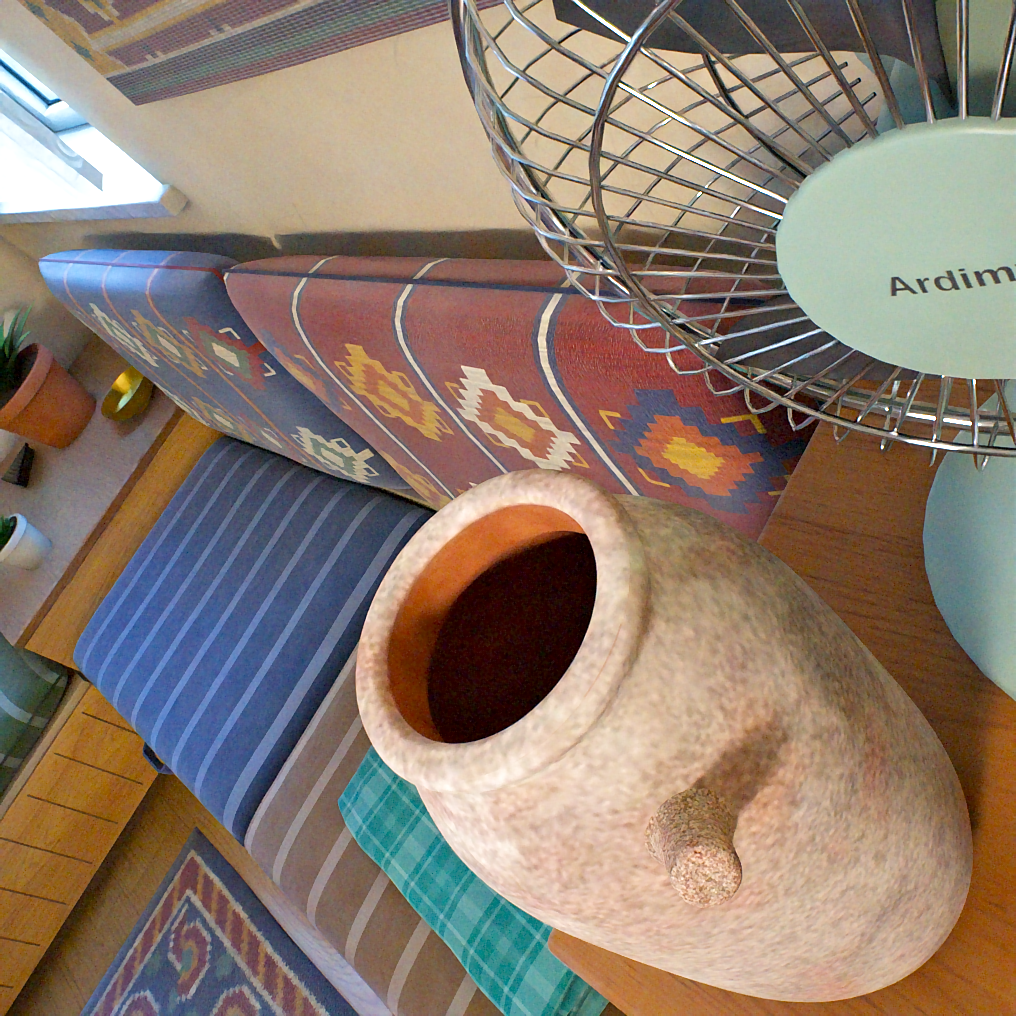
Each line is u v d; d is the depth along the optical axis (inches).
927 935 12.93
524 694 14.08
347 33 27.71
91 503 76.64
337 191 39.73
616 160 8.47
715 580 9.87
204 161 44.67
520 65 25.67
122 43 36.47
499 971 33.82
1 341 83.96
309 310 37.18
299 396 50.05
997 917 14.51
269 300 39.81
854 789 10.41
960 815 13.27
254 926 69.34
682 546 10.08
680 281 24.42
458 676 12.80
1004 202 7.04
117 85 40.66
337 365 38.38
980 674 16.45
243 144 40.42
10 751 74.38
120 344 63.78
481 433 34.69
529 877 9.82
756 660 9.57
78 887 80.55
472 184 33.09
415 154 33.28
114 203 55.33
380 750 9.79
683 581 9.69
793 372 12.49
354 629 54.82
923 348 8.90
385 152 34.32
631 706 9.03
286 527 62.93
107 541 75.32
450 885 36.66
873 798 10.76
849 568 18.96
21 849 76.80
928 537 17.67
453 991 37.89
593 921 10.07
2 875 76.26
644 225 9.09
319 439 53.34
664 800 9.13
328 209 42.04
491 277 29.92
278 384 49.79
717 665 9.35
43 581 74.55
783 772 9.55
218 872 74.70
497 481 10.81
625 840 9.24
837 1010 15.17
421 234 39.23
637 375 24.88
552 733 8.62
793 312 11.10
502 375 29.32
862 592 18.54
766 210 8.18
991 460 17.36
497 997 33.55
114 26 35.48
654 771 9.08
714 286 23.51
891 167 7.14
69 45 39.49
